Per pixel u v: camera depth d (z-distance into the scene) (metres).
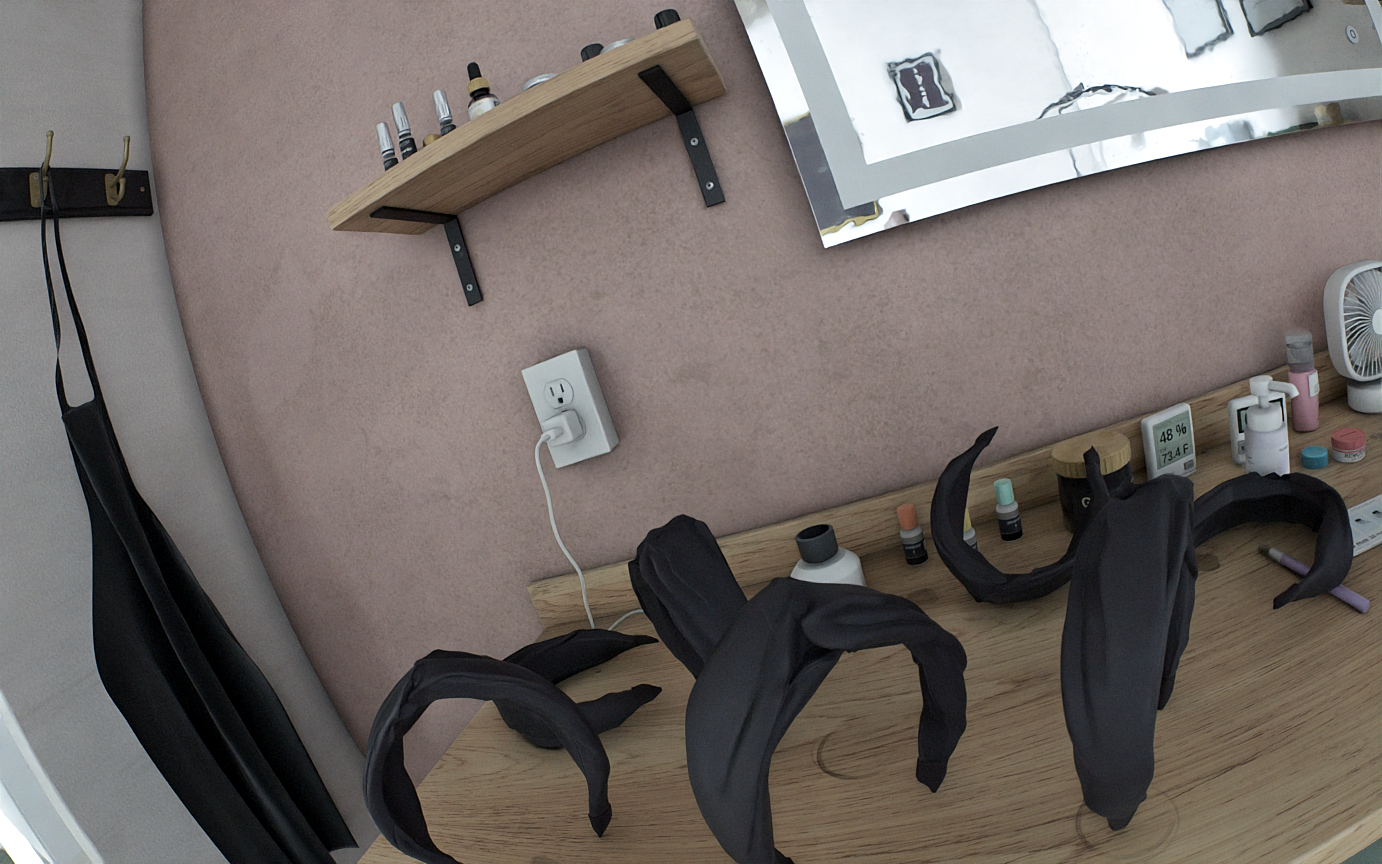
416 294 0.703
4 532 0.437
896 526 0.650
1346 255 0.479
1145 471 0.584
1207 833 0.199
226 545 0.809
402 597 0.819
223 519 0.816
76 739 0.457
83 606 0.533
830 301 0.623
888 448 0.648
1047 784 0.283
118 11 0.621
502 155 0.544
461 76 0.628
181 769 0.513
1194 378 0.563
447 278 0.690
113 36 0.622
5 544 0.435
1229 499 0.394
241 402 0.801
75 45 0.543
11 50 0.415
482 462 0.739
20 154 0.474
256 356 0.775
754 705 0.241
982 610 0.480
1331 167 0.458
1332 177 0.461
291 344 0.757
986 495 0.624
